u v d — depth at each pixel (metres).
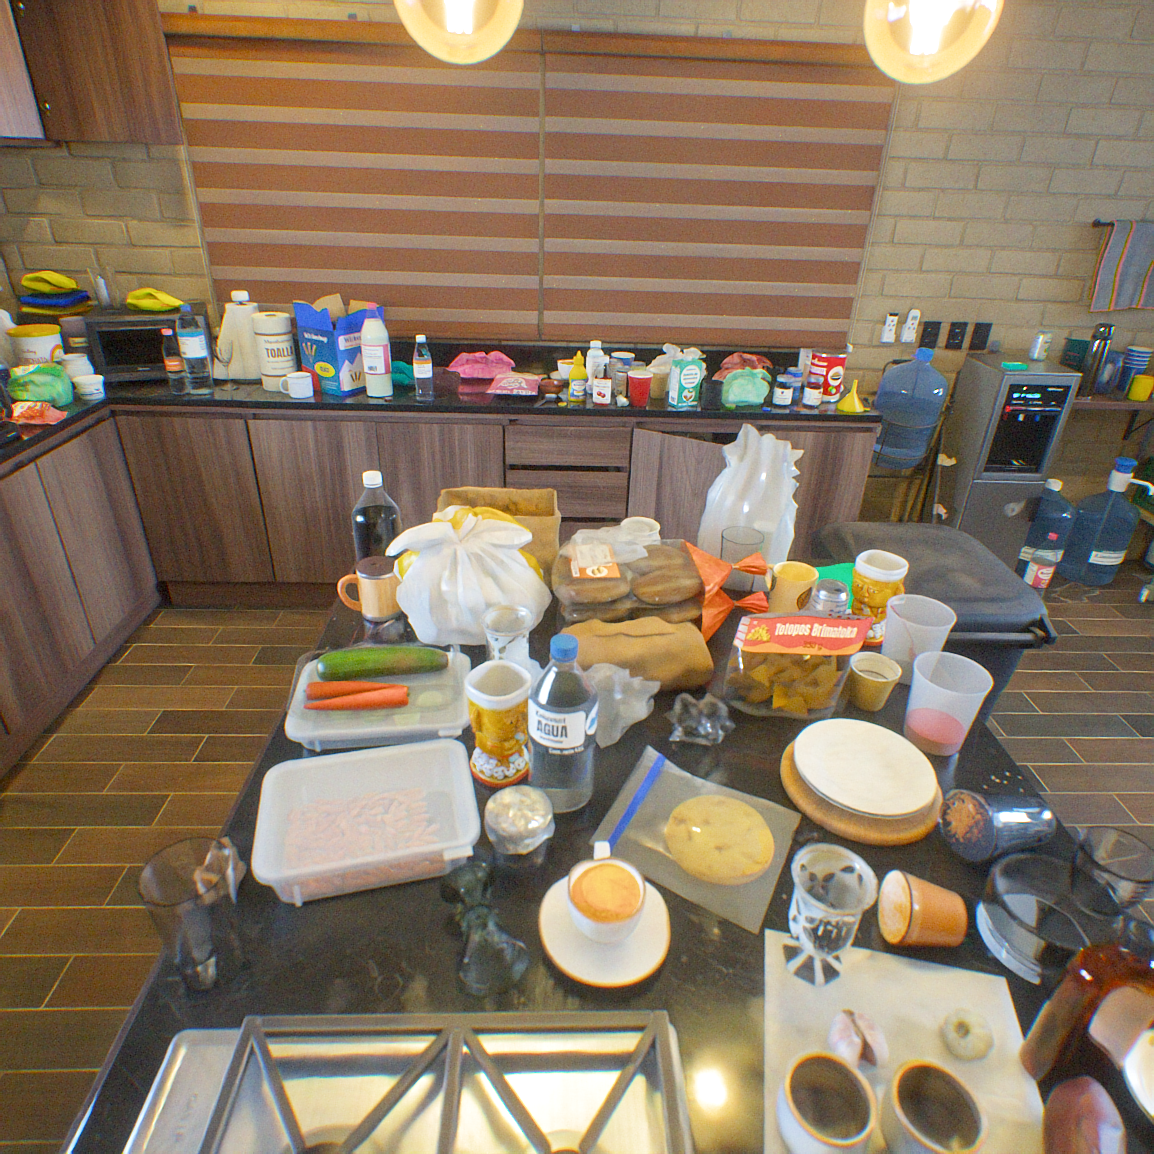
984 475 3.256
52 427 2.456
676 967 0.865
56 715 2.587
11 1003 1.724
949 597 1.890
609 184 2.995
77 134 2.811
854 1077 0.706
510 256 3.108
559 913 0.908
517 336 3.254
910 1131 0.662
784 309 3.246
